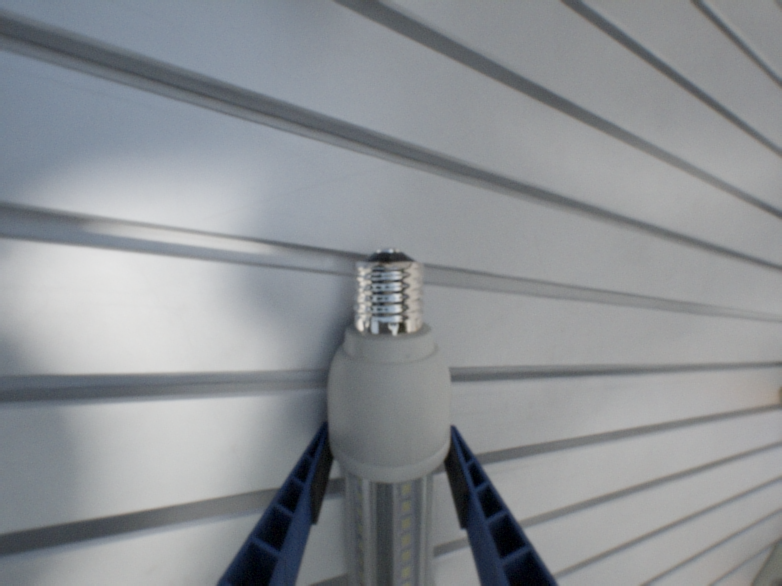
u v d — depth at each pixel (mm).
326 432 112
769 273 280
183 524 108
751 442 313
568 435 189
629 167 181
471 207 139
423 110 124
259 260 117
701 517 287
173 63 91
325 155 111
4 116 78
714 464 292
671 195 202
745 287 264
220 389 111
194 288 100
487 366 156
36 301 85
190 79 95
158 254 95
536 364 170
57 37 83
